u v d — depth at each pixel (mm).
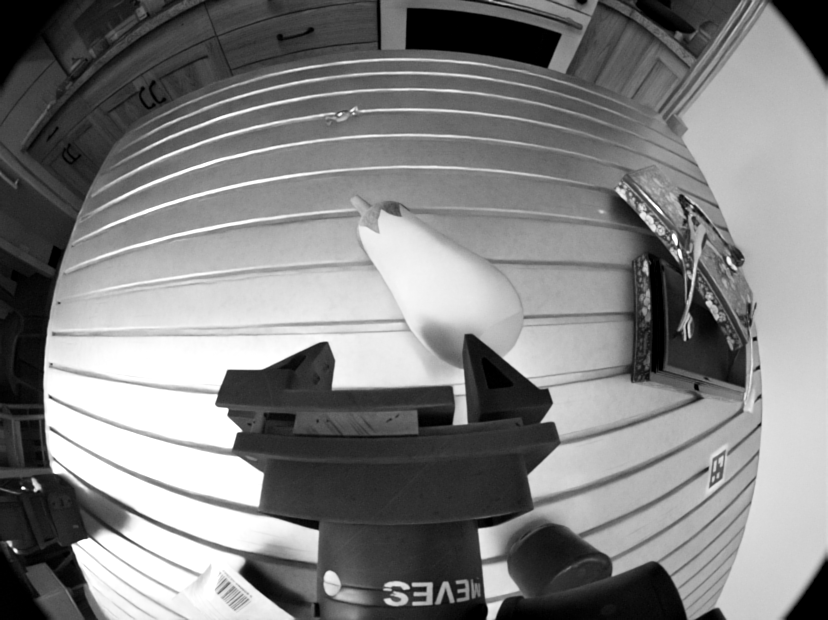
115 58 260
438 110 313
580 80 380
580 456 220
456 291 171
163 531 170
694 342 251
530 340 244
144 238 251
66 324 212
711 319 262
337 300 244
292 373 97
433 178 281
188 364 221
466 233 266
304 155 284
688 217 229
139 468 186
